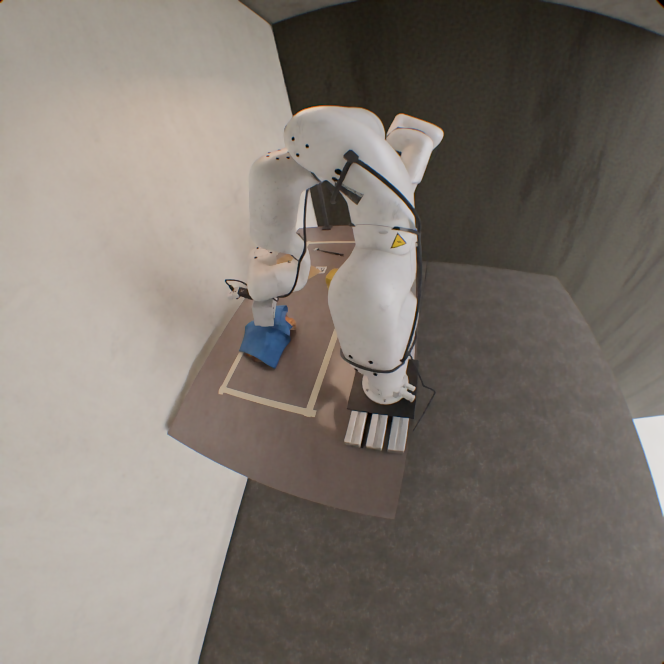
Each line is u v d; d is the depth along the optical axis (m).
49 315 0.302
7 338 0.205
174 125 0.526
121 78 0.271
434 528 0.877
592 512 0.589
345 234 1.294
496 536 0.743
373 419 0.551
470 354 1.535
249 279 0.477
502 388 1.304
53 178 0.238
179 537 0.627
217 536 0.859
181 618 0.458
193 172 0.697
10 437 0.188
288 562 0.863
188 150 0.634
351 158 0.168
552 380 1.217
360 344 0.302
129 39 0.217
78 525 0.281
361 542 0.905
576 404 1.040
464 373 1.450
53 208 0.263
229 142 0.844
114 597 0.273
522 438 1.051
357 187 0.206
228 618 0.617
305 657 0.472
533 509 0.761
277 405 0.662
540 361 1.341
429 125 0.493
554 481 0.809
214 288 0.961
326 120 0.151
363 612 0.631
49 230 0.268
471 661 0.329
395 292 0.245
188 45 0.394
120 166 0.403
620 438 0.754
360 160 0.171
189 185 0.698
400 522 0.943
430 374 1.505
